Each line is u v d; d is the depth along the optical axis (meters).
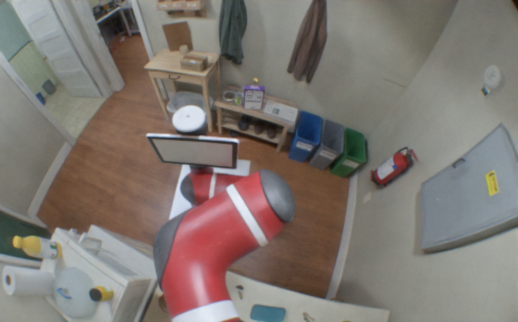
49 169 1.985
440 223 0.494
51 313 0.585
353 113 1.548
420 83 0.843
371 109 1.401
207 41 1.529
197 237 0.256
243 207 0.255
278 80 1.640
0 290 0.428
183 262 0.244
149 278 0.807
